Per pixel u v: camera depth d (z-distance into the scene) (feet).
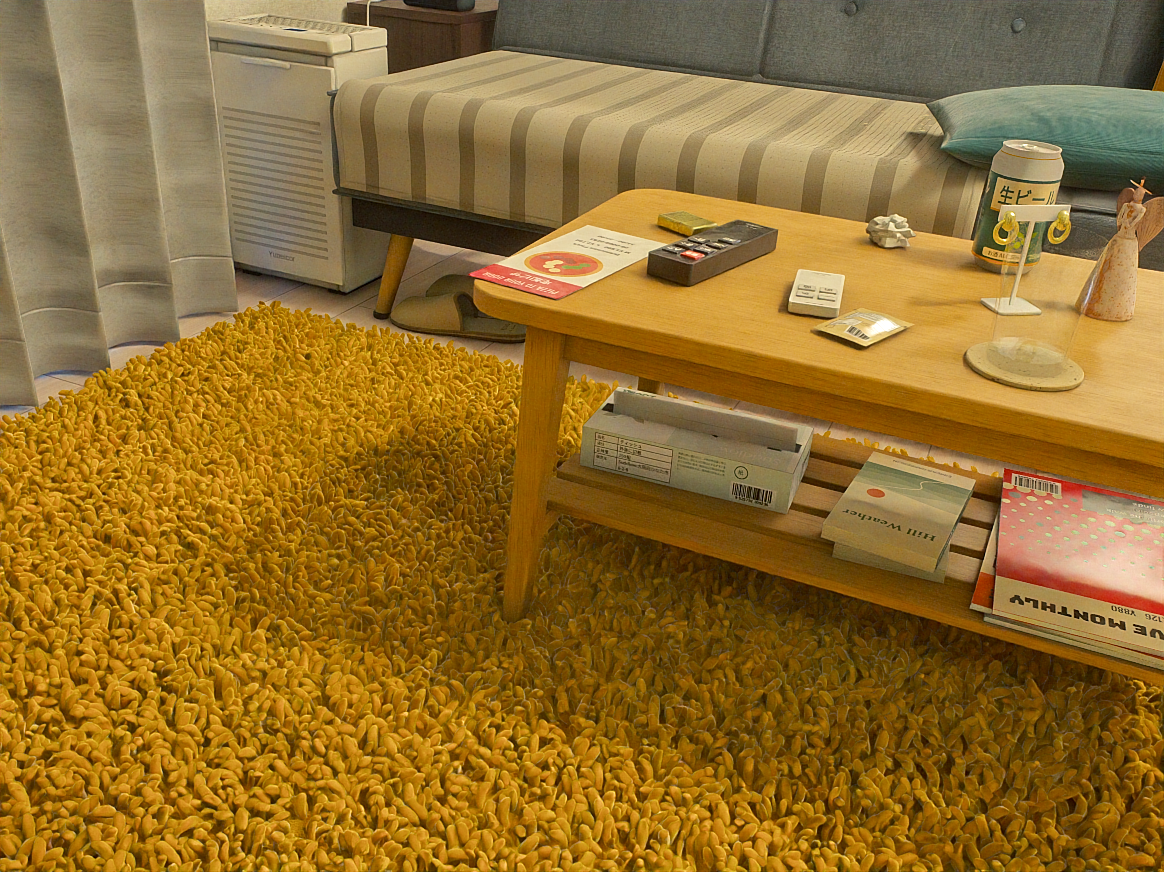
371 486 4.450
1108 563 3.364
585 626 3.760
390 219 5.922
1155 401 2.694
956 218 4.559
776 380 2.844
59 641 3.492
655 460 3.734
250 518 4.226
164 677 3.400
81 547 3.950
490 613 3.781
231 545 4.017
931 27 6.095
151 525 4.119
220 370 5.361
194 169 5.759
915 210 4.622
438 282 6.527
